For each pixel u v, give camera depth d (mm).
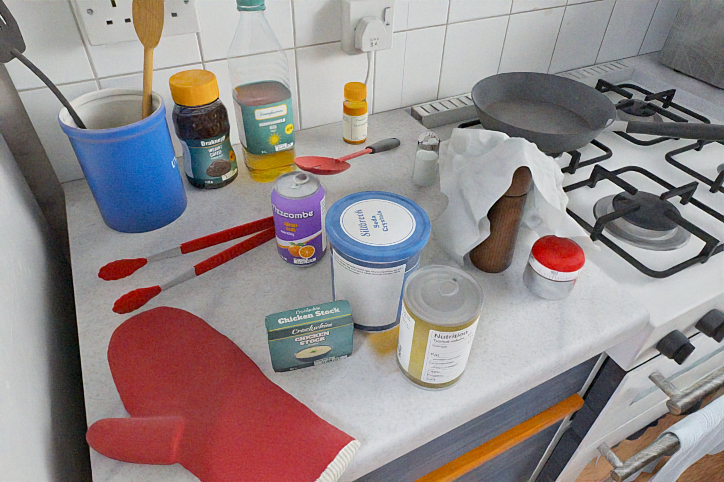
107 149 590
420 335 453
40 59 655
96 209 718
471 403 499
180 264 635
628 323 582
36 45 644
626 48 1198
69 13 640
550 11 1016
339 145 871
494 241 601
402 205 531
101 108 660
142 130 595
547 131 874
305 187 578
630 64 1189
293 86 849
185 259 643
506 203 565
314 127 919
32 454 415
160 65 729
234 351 512
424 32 906
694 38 1080
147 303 584
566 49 1104
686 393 683
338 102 911
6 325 449
